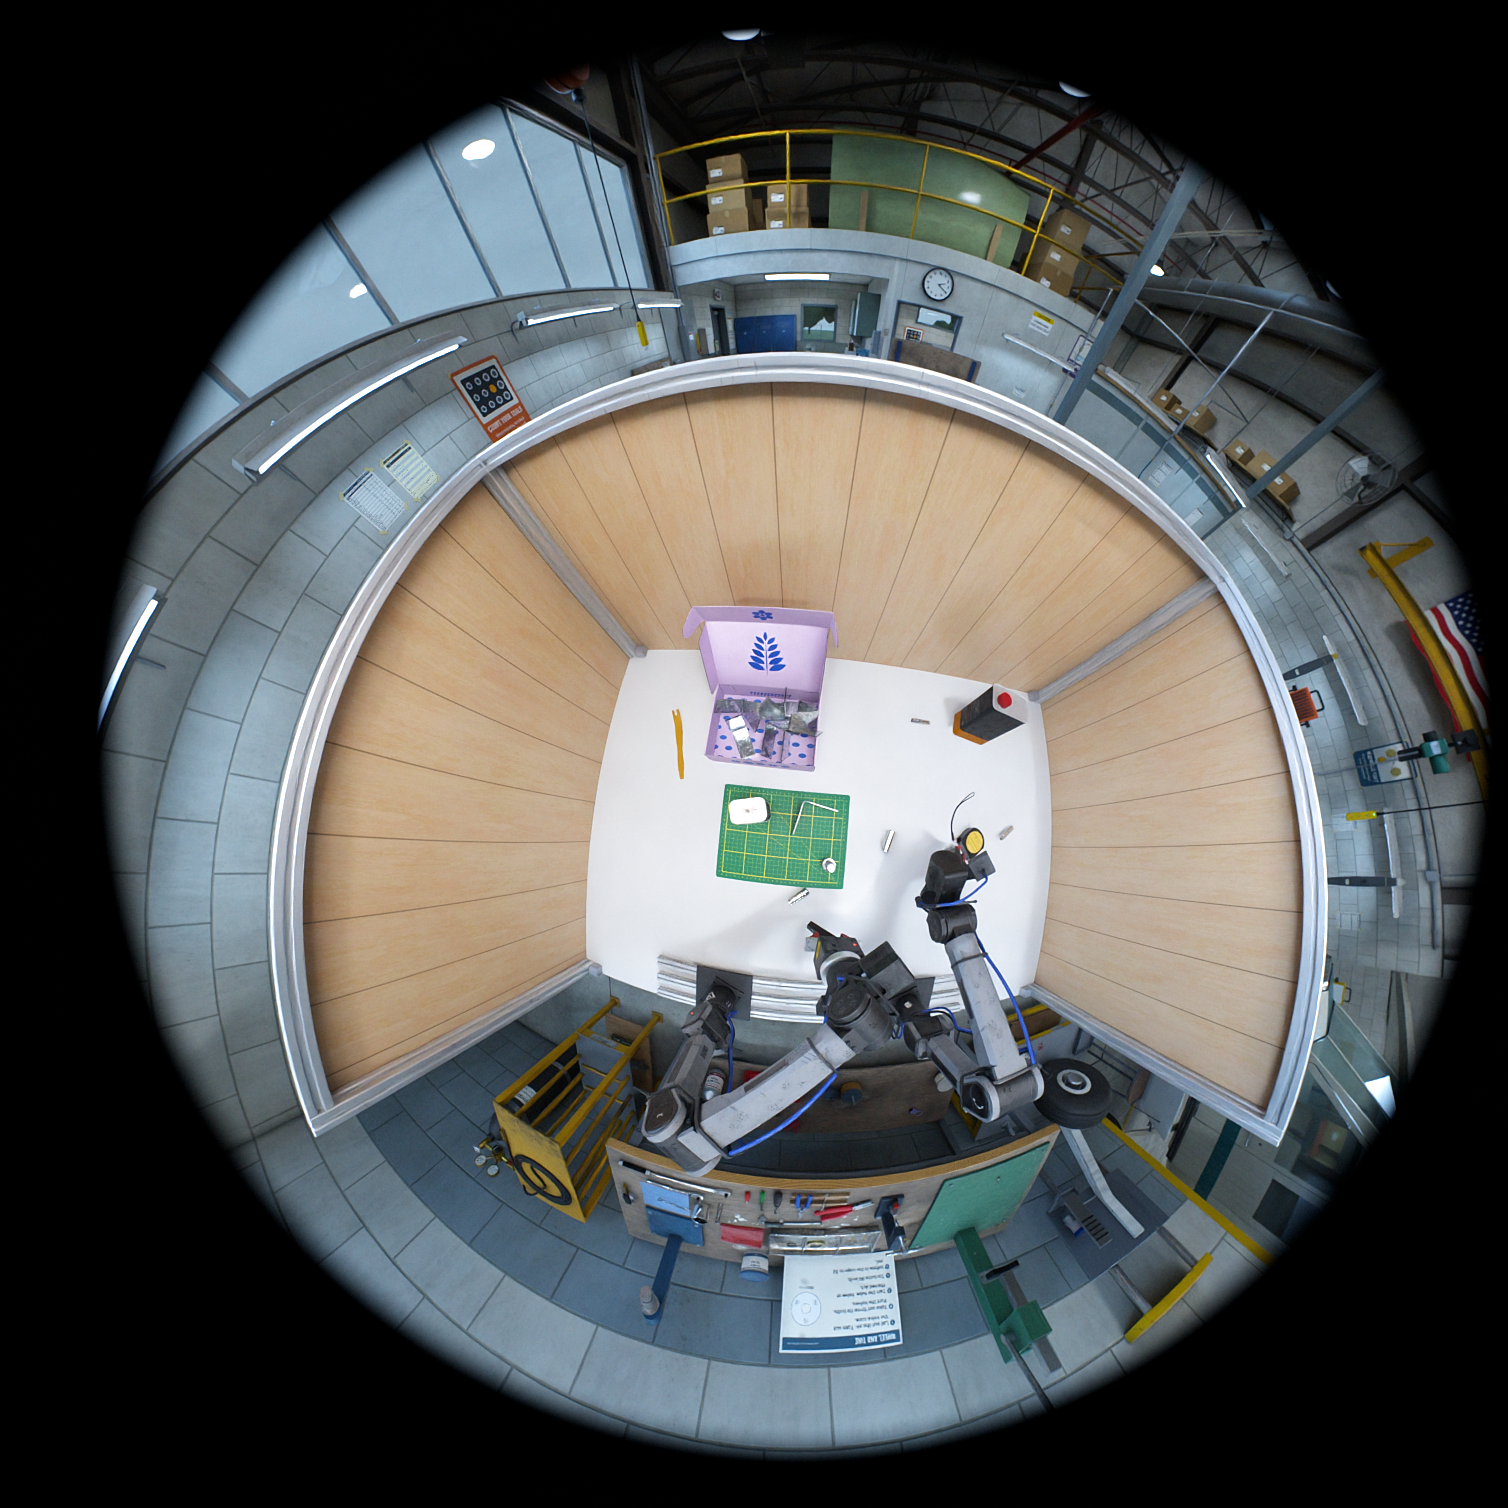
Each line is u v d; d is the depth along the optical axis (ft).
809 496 1.069
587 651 1.886
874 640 2.169
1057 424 0.398
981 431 0.584
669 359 5.240
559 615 1.493
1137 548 0.670
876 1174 1.046
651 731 2.332
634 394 0.493
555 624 1.476
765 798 2.185
